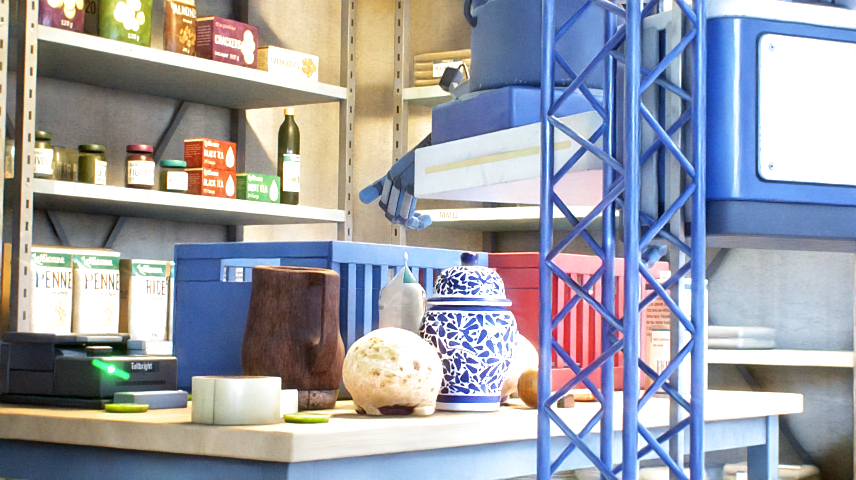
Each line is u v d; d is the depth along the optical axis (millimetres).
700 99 1046
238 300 2259
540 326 1118
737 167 1052
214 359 2279
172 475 1703
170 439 1659
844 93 1087
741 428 2499
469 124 1396
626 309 1017
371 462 1722
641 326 2686
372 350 1838
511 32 1375
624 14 1036
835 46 1085
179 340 2321
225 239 4758
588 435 2106
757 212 1060
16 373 1981
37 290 3610
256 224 4692
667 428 2293
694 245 1042
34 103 3585
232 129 4770
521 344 2328
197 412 1671
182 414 1823
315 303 1957
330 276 1924
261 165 4897
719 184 1054
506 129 1315
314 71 4422
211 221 4578
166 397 1927
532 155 1269
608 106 1148
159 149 4522
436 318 1970
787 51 1068
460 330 1950
